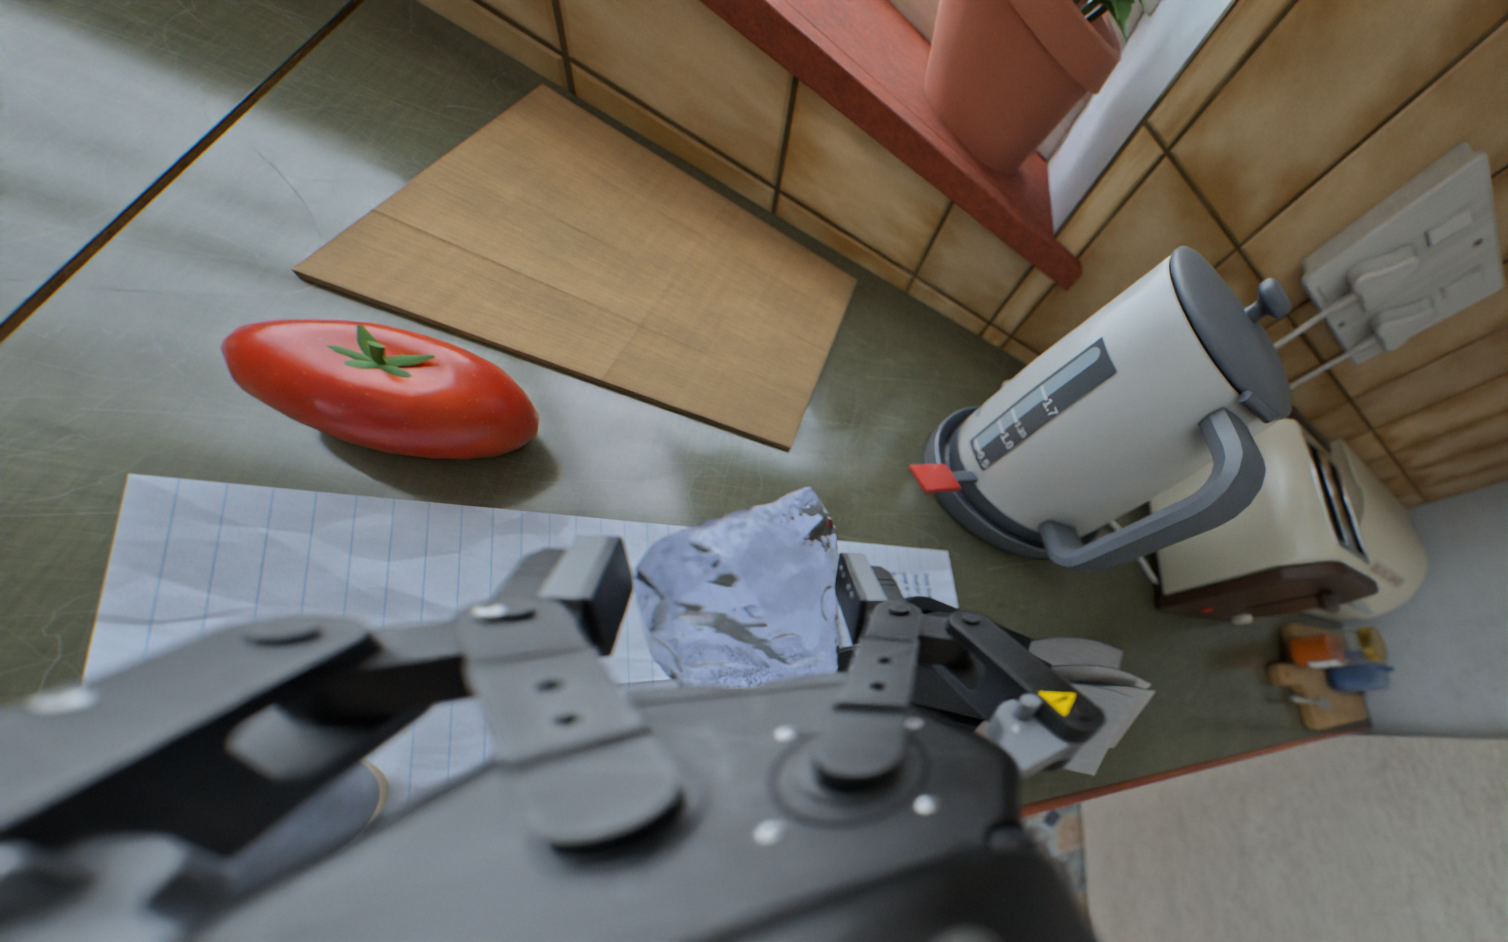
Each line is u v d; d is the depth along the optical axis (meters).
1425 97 0.269
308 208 0.174
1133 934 1.166
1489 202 0.306
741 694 0.074
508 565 0.181
